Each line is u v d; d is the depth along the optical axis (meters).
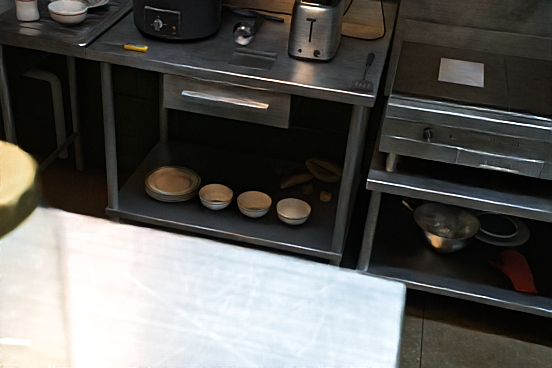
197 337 0.414
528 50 2.783
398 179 2.508
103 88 2.583
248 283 0.457
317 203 3.003
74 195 3.350
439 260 2.817
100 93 3.364
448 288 2.677
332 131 3.193
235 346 0.410
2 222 0.284
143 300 0.437
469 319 2.829
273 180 3.132
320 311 0.440
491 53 2.807
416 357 2.633
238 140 3.324
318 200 3.023
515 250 2.913
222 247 0.486
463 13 2.806
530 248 2.932
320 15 2.444
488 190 2.490
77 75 3.342
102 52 2.474
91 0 2.915
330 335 0.423
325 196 2.995
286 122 2.458
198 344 0.409
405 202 3.113
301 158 3.297
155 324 0.420
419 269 2.759
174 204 2.919
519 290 2.695
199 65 2.437
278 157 3.321
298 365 0.401
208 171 3.155
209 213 2.883
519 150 2.368
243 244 3.126
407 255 2.829
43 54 3.082
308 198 3.030
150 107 3.340
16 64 2.884
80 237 0.485
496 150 2.385
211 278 0.458
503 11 2.771
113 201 2.838
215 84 2.446
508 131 2.322
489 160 2.406
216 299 0.442
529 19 2.766
